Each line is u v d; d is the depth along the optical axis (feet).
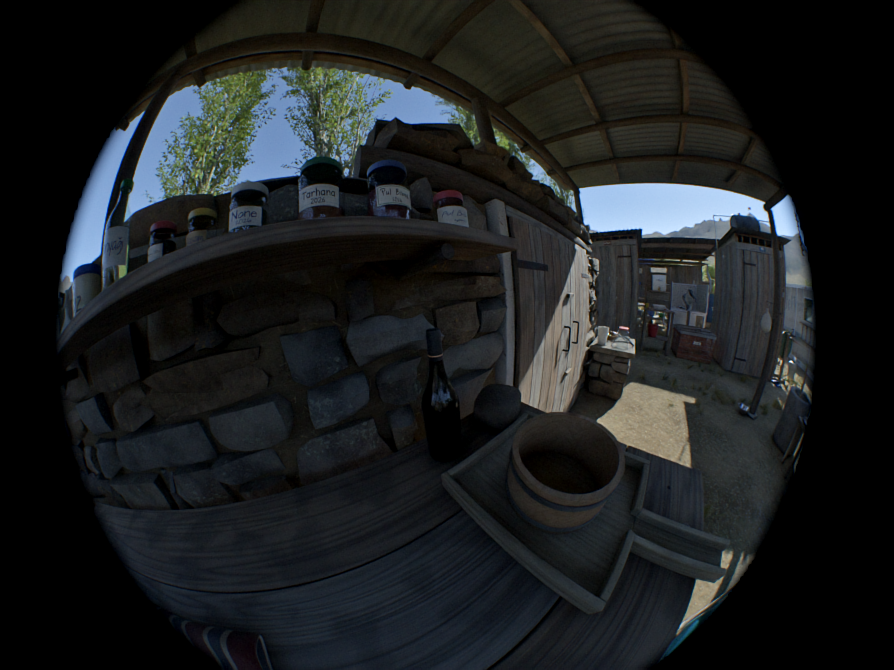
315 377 1.158
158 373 0.394
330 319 1.238
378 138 1.343
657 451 2.263
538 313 2.555
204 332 0.674
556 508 0.514
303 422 1.242
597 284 5.703
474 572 0.493
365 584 0.429
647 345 8.068
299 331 1.171
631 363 6.628
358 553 0.587
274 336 1.064
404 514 0.851
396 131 1.175
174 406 0.539
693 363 4.380
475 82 1.914
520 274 2.166
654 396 3.977
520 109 2.538
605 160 3.142
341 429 1.374
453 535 0.704
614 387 4.683
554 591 0.300
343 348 1.356
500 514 0.746
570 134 2.647
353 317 1.259
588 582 0.254
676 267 9.025
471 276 2.008
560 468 0.925
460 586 0.434
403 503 0.928
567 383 4.101
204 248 0.304
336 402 1.248
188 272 0.302
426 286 1.703
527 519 0.636
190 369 0.596
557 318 3.041
